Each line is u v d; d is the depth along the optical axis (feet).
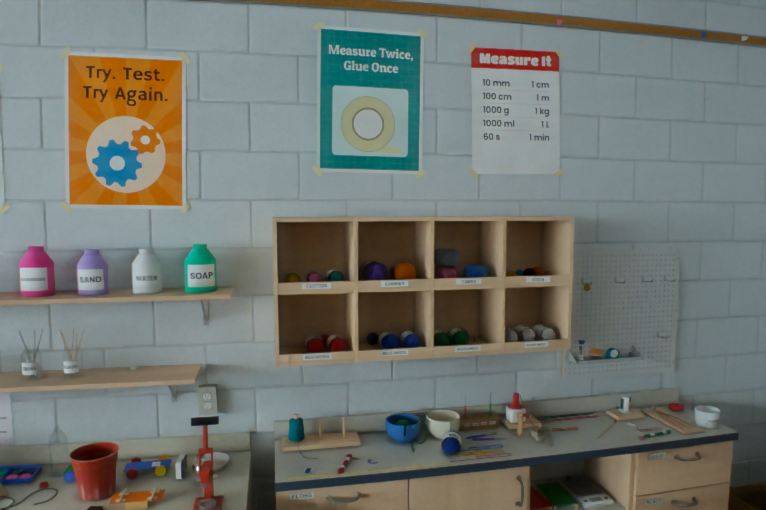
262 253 7.460
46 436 7.063
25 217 6.824
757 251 9.114
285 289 6.738
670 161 8.648
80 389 7.110
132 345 7.204
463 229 7.985
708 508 7.732
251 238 7.427
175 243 7.222
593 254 8.356
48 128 6.801
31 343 6.945
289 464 6.814
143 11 6.923
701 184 8.786
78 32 6.786
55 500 6.084
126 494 6.052
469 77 7.862
